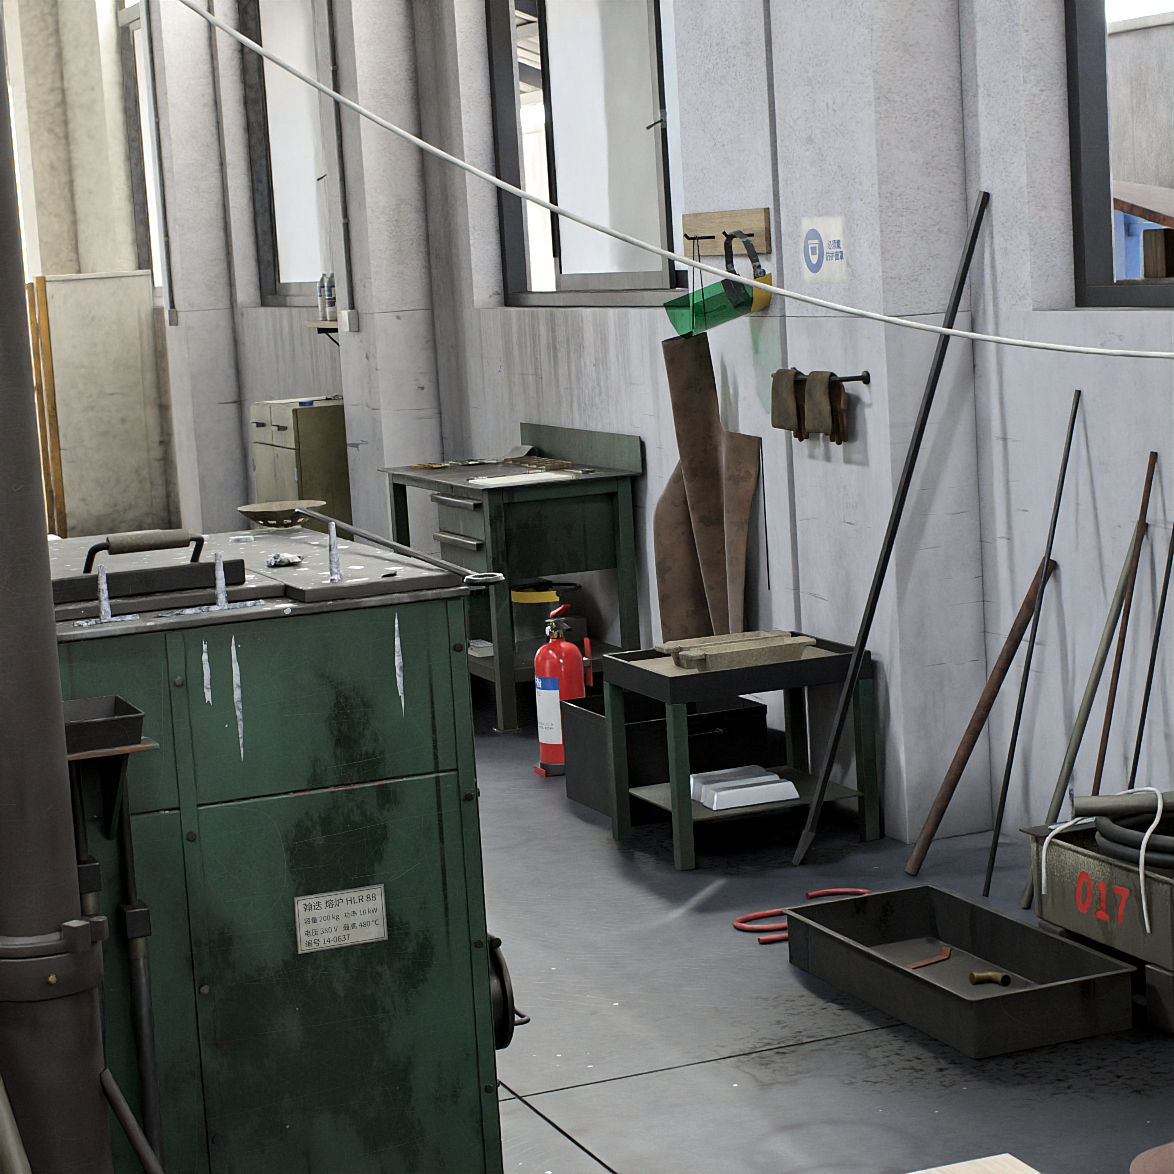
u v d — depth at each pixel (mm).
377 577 3614
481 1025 3684
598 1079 4902
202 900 3513
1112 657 6087
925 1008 5040
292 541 4140
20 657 2998
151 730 3467
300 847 3561
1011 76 6225
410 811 3616
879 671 6636
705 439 7258
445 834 3639
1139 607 5961
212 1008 3533
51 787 3032
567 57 9142
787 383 6741
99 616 3471
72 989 3043
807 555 6945
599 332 8773
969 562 6579
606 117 8878
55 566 3666
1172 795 5159
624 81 8704
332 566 3627
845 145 6506
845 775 6875
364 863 3598
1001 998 4885
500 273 9918
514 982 5580
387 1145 3652
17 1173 2974
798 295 3054
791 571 7046
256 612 3497
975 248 6462
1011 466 6413
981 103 6363
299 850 3561
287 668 3529
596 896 6266
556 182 9361
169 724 3475
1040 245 6243
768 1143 4503
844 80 6475
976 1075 4790
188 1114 3538
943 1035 4984
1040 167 6221
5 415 2965
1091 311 6015
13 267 2964
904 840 6608
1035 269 6244
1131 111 10051
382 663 3579
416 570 3666
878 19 6333
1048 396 6223
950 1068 4839
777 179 6912
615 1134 4596
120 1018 3490
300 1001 3583
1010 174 6275
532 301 9654
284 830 3550
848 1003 5281
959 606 6580
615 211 8892
